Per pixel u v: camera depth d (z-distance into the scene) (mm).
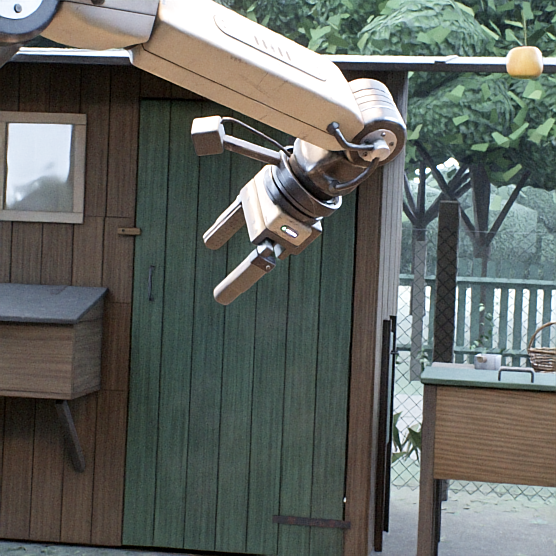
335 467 4749
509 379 4474
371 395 4751
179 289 4831
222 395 4811
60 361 4550
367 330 4738
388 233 5129
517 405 4376
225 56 951
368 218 4733
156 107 4833
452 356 6147
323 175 1078
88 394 4901
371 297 4735
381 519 5050
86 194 4891
